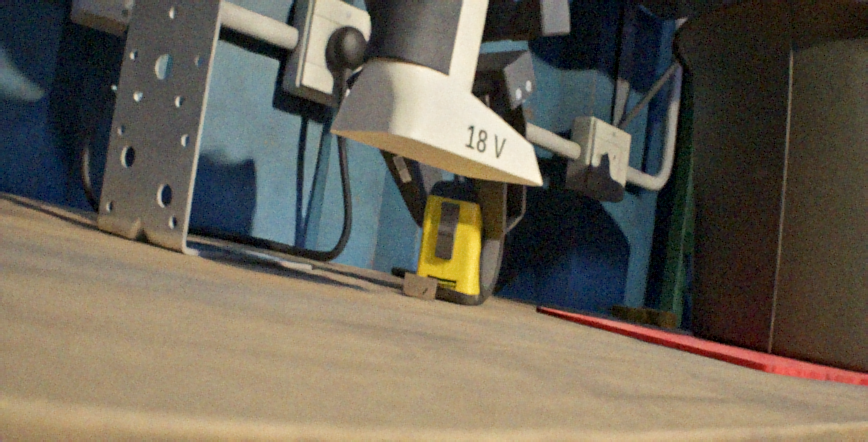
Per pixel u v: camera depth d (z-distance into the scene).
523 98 0.407
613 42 1.044
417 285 0.424
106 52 0.644
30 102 0.573
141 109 0.358
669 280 1.136
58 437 0.069
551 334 0.359
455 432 0.104
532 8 0.440
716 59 0.612
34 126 0.576
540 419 0.125
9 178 0.565
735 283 0.581
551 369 0.205
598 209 1.042
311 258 0.678
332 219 0.811
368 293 0.374
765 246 0.558
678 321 1.134
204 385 0.094
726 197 0.595
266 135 0.717
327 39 0.700
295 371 0.120
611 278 1.070
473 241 0.456
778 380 0.346
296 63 0.696
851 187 0.518
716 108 0.611
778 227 0.549
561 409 0.139
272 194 0.725
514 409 0.129
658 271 1.190
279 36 0.690
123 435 0.073
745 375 0.338
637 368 0.264
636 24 1.077
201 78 0.348
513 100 0.400
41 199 0.591
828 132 0.525
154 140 0.353
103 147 0.649
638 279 1.172
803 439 0.180
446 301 0.467
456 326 0.287
